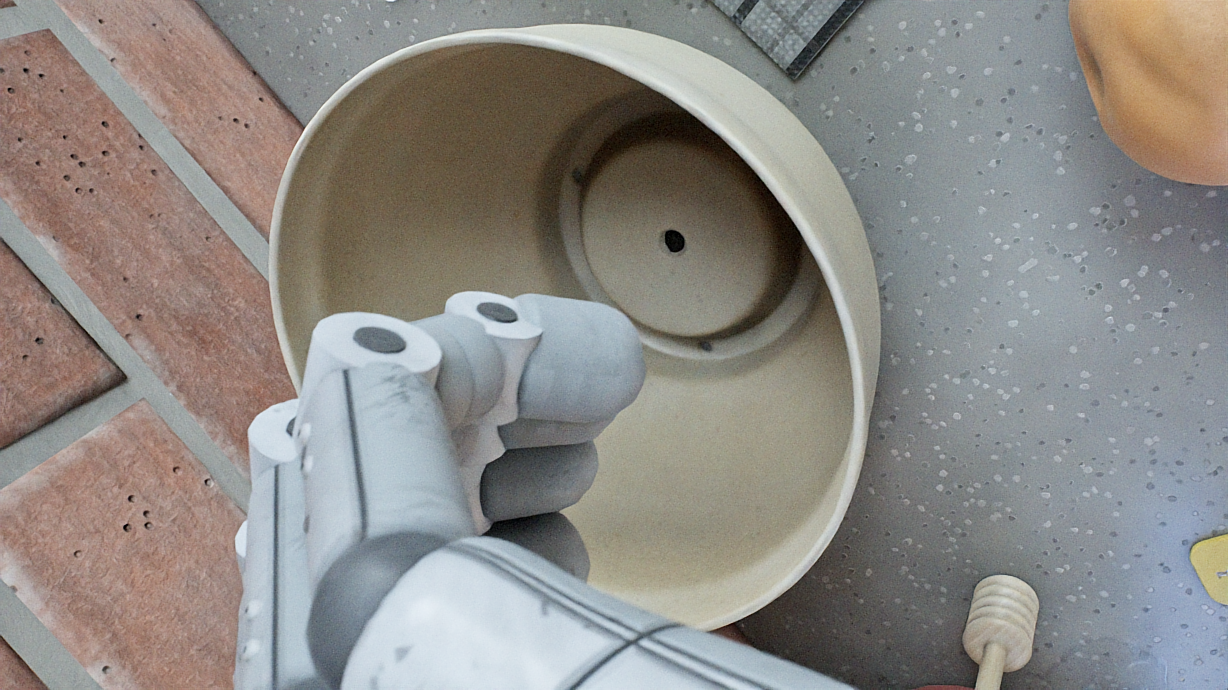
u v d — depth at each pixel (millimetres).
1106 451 314
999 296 309
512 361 151
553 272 357
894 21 289
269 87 396
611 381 159
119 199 332
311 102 389
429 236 327
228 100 383
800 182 224
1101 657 344
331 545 102
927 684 380
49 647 254
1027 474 328
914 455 343
